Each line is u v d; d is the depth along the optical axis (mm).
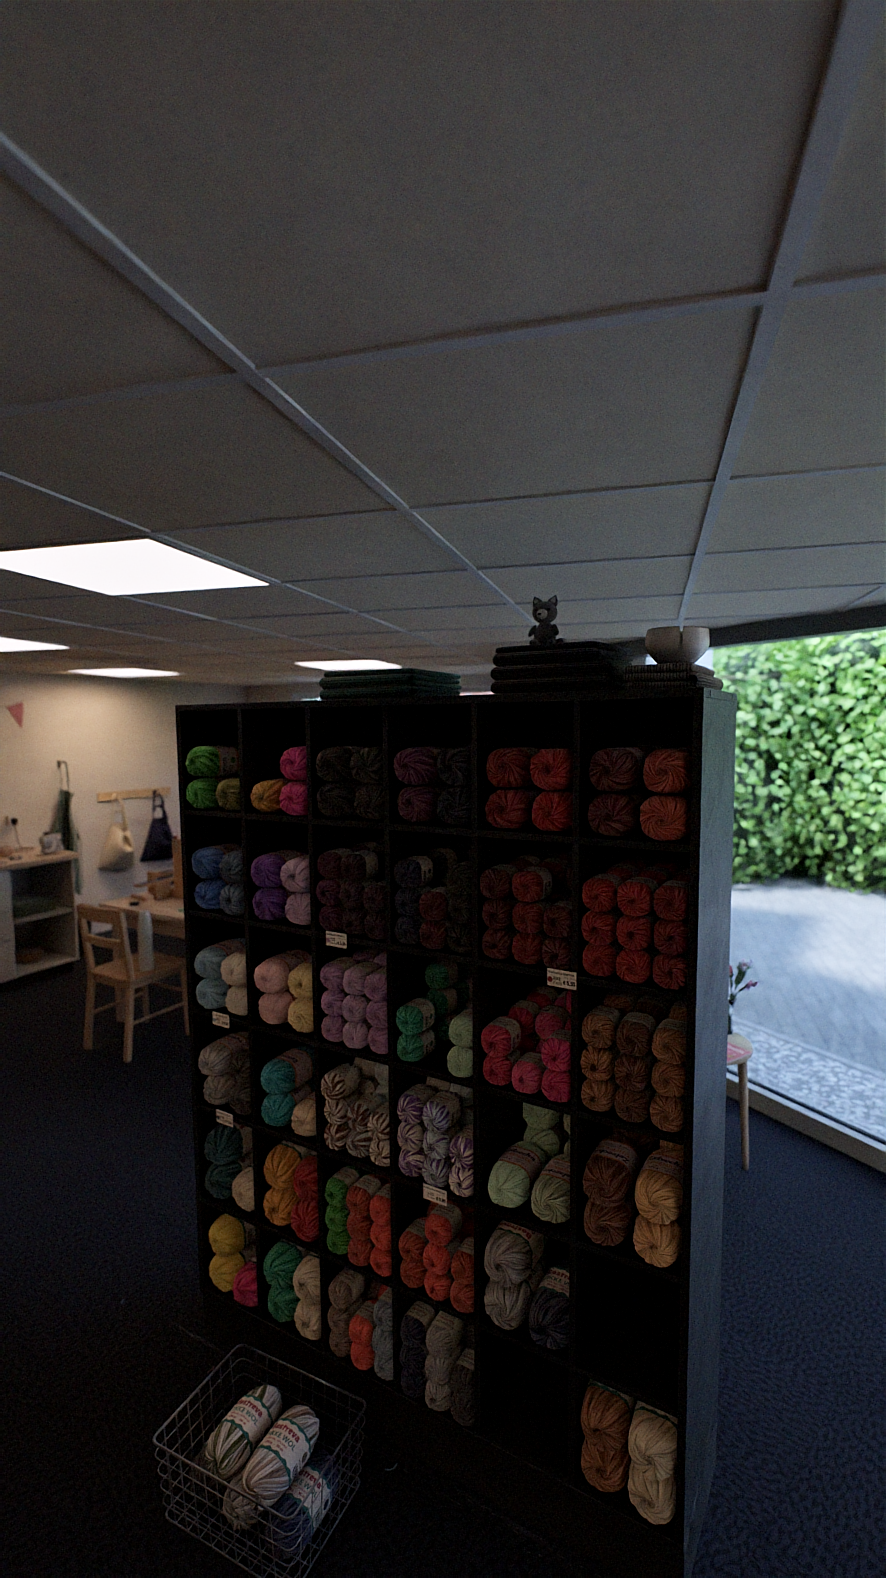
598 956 1467
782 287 766
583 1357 1590
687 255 722
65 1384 2035
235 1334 2131
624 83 528
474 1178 1659
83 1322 2248
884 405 1067
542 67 515
